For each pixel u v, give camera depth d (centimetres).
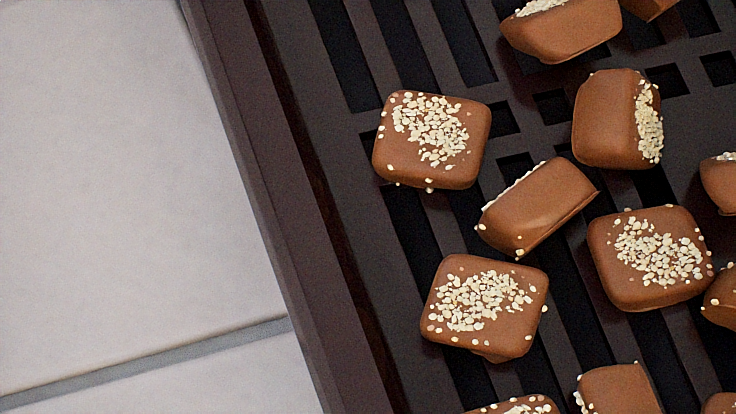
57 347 46.4
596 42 43.4
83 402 45.8
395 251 43.6
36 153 48.7
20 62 49.8
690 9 49.8
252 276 47.2
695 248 41.8
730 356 45.7
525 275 41.7
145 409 45.7
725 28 46.0
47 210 48.0
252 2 44.5
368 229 43.8
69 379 46.2
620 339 42.6
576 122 42.9
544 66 49.1
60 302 46.9
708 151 44.6
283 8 46.3
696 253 41.7
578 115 42.9
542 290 41.5
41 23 50.3
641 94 42.8
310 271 40.8
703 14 49.8
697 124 44.9
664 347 45.8
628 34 49.5
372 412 39.5
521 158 45.1
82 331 46.6
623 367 39.6
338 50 49.4
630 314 46.2
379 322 42.8
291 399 45.8
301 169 41.8
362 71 49.1
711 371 42.3
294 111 43.4
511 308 41.2
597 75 42.7
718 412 40.2
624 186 44.2
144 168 48.5
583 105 42.8
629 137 42.1
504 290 41.4
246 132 42.3
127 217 47.9
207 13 43.6
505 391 42.1
